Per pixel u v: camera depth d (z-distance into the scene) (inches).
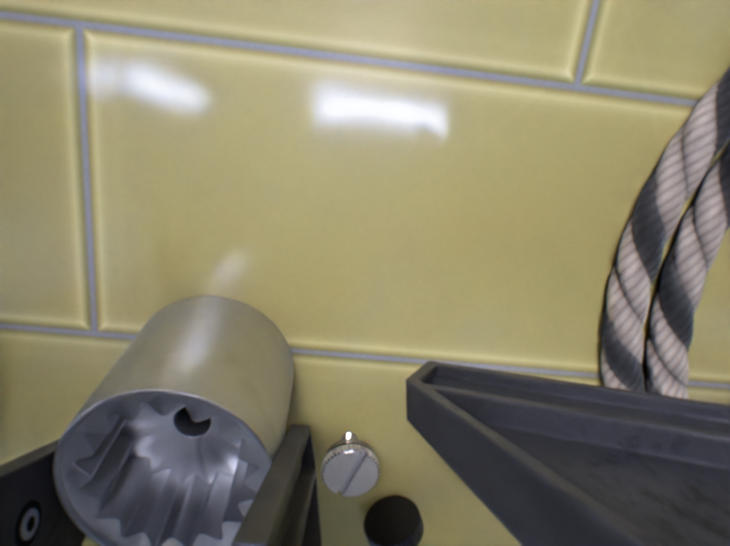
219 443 5.26
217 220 5.52
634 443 2.55
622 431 2.56
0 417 6.17
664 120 5.38
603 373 6.07
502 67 5.14
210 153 5.29
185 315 5.32
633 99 5.30
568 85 5.23
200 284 5.74
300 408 6.31
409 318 5.98
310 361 6.11
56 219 5.44
